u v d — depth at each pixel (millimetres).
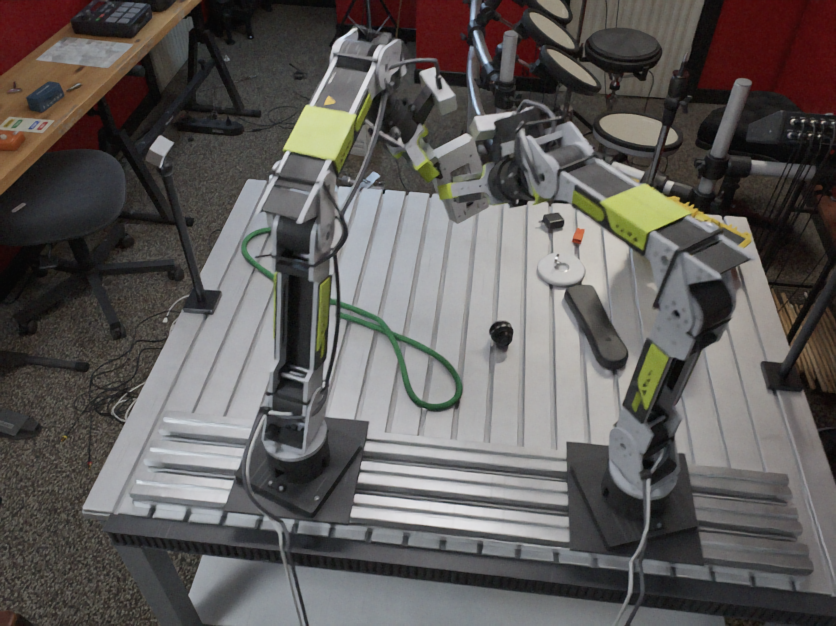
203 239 2827
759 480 1124
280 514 1062
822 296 1171
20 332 2437
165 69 3639
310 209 854
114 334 2413
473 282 1494
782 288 2667
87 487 2044
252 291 1466
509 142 954
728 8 3309
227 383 1295
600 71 3587
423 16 3505
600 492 1078
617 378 1317
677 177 3168
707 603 1037
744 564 1031
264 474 1092
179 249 2782
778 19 3316
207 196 3027
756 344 1379
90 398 2267
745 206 3023
